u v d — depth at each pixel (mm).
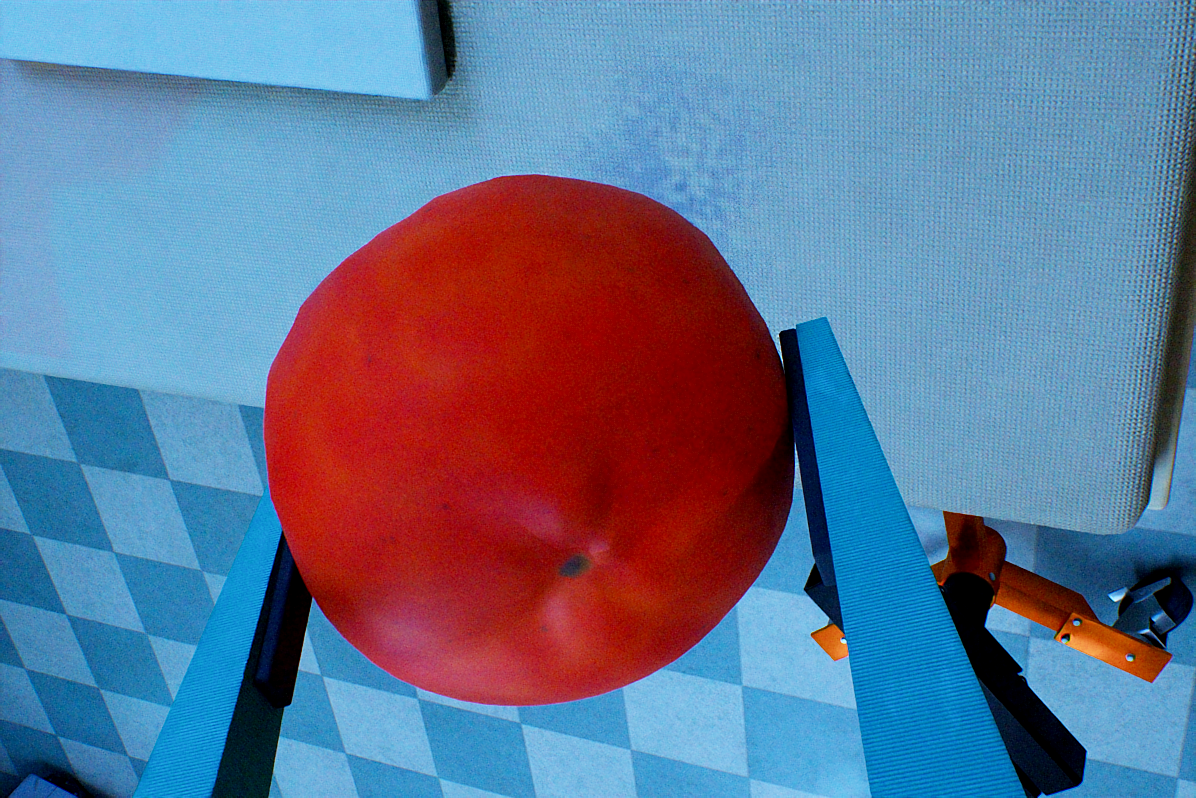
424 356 121
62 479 1951
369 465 123
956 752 101
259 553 148
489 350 121
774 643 1567
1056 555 1345
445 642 132
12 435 1940
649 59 248
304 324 134
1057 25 217
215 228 316
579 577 129
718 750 1710
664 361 124
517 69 260
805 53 236
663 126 255
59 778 2446
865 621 113
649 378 123
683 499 128
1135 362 244
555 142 266
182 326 339
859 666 109
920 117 234
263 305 323
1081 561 1337
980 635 1176
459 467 121
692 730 1709
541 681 137
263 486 1778
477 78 265
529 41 256
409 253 128
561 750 1839
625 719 1749
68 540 2033
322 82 268
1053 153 228
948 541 1273
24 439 1933
